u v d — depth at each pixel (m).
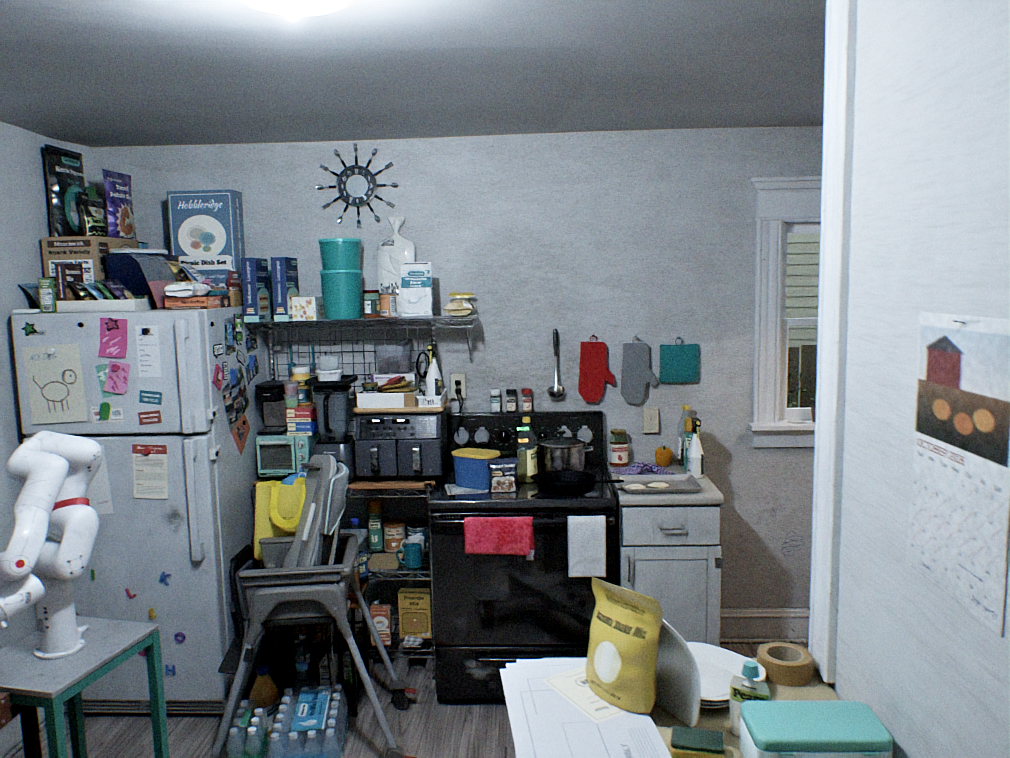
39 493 2.026
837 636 1.694
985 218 1.113
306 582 2.837
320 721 2.926
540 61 2.435
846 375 1.625
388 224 3.775
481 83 2.710
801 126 3.632
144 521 3.178
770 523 3.874
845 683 1.653
